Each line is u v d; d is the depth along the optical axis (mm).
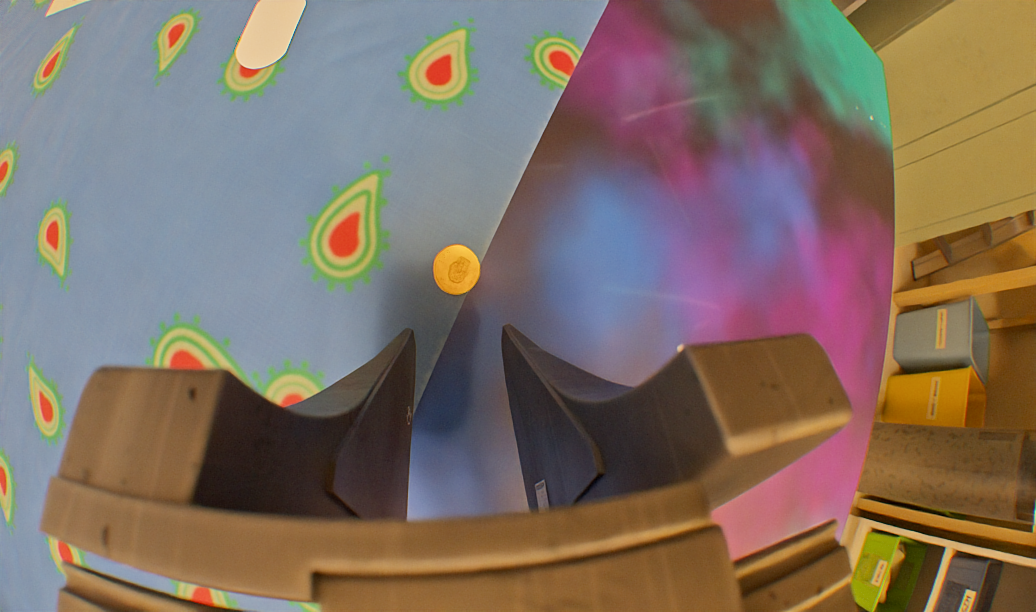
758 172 210
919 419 1024
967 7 357
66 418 111
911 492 764
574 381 84
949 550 636
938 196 799
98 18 127
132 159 132
